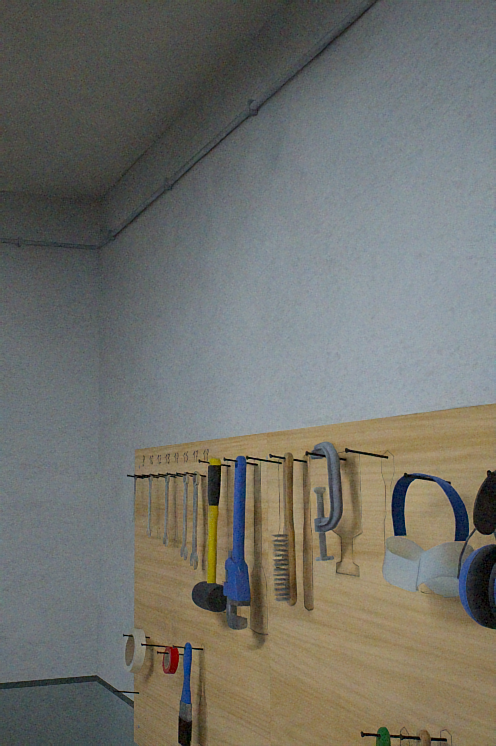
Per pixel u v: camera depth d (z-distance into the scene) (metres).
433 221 1.529
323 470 1.766
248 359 2.198
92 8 2.098
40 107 2.643
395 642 1.523
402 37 1.633
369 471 1.614
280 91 2.085
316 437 1.796
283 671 1.892
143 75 2.443
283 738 1.882
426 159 1.554
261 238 2.153
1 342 3.334
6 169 3.157
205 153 2.478
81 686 3.310
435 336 1.514
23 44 2.266
